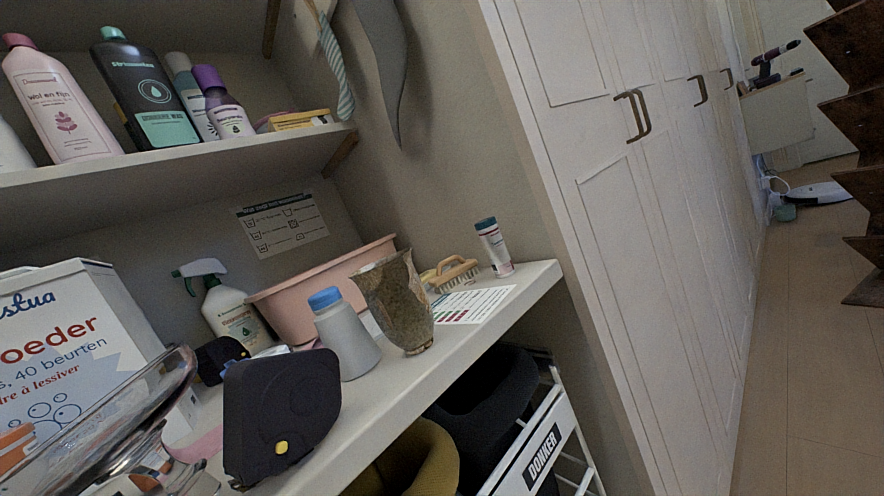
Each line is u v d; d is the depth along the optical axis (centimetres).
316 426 24.1
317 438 23.9
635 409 51.2
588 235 48.2
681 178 84.7
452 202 58.9
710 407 76.7
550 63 47.3
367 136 70.3
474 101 45.7
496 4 40.3
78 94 47.7
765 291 143.4
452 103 48.8
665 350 62.5
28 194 41.7
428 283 59.1
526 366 49.9
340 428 26.1
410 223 72.9
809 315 120.4
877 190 109.4
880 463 72.4
